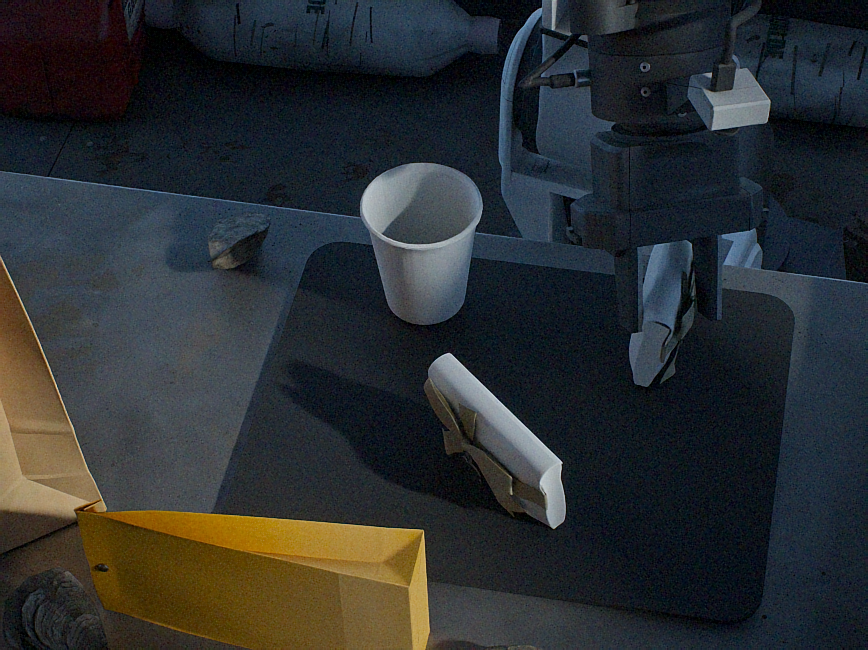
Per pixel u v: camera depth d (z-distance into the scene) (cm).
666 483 129.4
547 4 170.1
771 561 125.7
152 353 138.7
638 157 126.4
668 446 131.4
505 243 144.7
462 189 136.4
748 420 132.6
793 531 127.1
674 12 122.5
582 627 122.9
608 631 122.6
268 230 146.3
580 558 125.7
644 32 123.0
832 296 140.3
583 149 178.6
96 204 148.6
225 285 142.8
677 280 132.0
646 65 123.4
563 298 140.3
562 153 180.5
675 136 125.9
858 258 254.6
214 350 138.7
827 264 230.6
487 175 266.9
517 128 183.8
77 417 135.2
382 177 136.0
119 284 143.2
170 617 122.9
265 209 147.7
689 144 126.6
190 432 134.0
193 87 280.4
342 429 133.2
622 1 122.3
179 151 271.9
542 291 140.8
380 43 271.9
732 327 138.0
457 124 273.7
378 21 271.1
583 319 139.0
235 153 271.2
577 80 127.1
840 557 125.7
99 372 137.8
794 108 265.6
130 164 270.5
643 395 134.3
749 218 129.2
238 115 276.3
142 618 124.2
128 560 119.7
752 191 129.4
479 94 277.6
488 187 265.4
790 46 263.0
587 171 186.8
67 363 138.4
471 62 282.0
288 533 116.5
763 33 264.1
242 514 128.8
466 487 129.7
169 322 140.6
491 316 139.4
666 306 130.3
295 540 116.5
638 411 133.4
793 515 127.9
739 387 134.5
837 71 261.8
